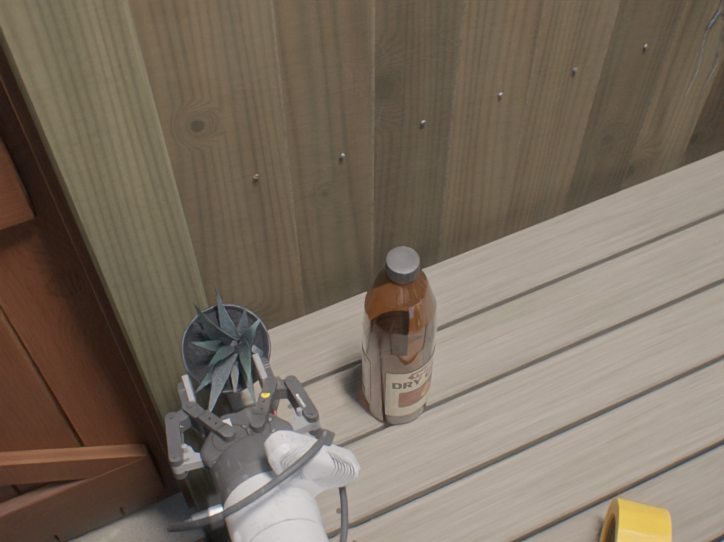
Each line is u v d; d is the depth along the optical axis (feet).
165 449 4.704
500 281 3.987
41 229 3.270
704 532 3.383
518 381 3.723
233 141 3.077
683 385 3.711
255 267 3.673
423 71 3.206
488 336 3.838
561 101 3.697
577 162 4.141
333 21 2.854
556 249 4.078
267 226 3.488
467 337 3.836
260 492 2.360
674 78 3.939
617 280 3.988
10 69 2.611
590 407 3.659
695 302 3.925
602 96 3.821
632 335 3.838
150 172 2.898
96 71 2.517
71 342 3.842
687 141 4.344
